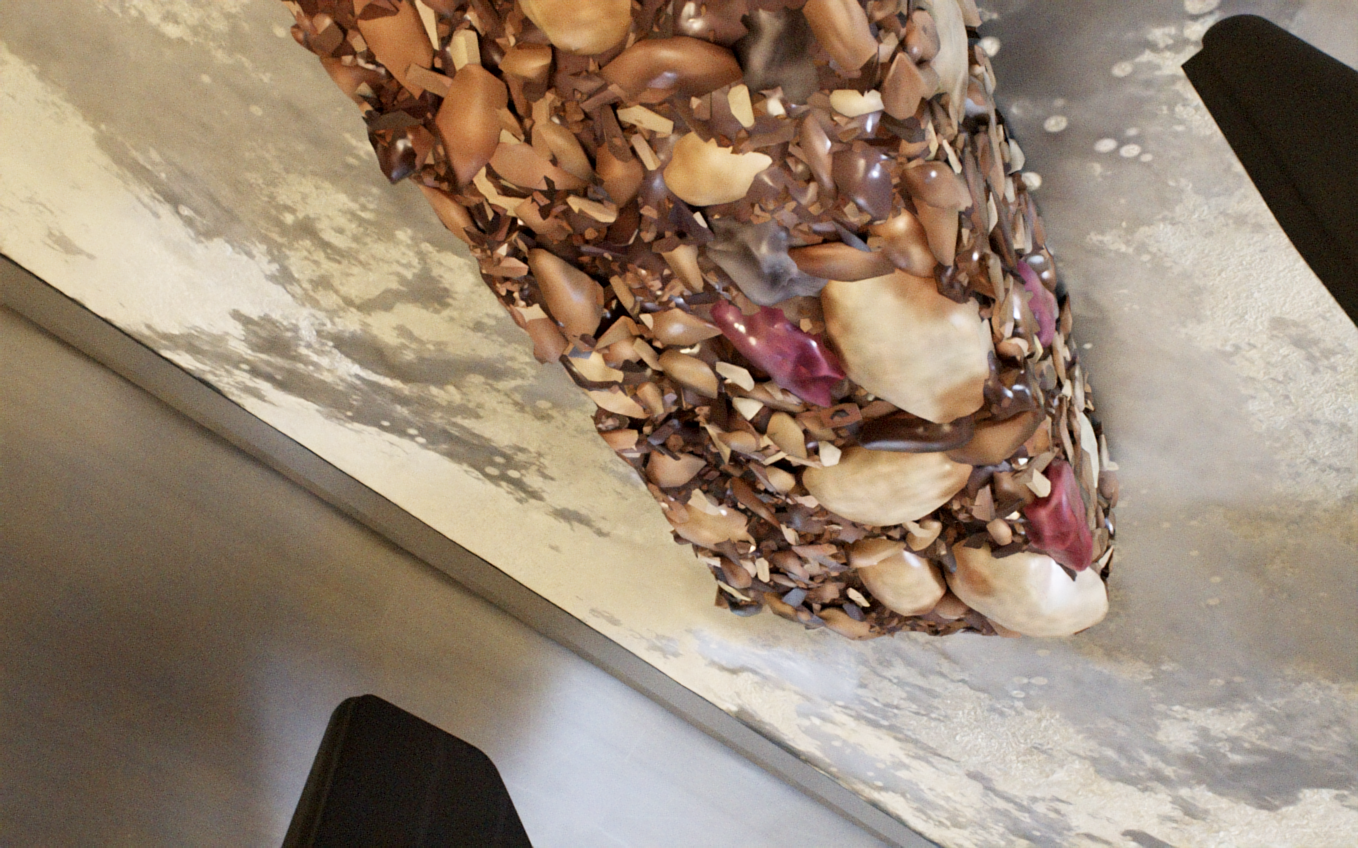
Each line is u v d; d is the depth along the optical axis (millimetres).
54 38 103
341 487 151
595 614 167
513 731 160
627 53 67
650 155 73
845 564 107
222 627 139
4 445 129
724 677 171
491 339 121
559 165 76
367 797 76
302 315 126
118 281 130
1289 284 90
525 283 87
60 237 127
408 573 157
